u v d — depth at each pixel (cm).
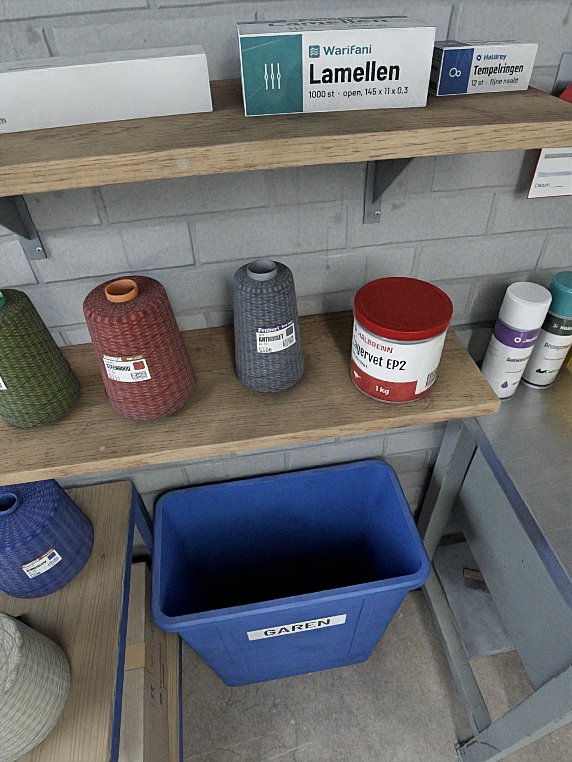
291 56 37.3
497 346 74.2
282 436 58.4
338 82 39.0
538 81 57.7
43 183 34.3
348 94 39.7
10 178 33.7
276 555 118.8
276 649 104.2
